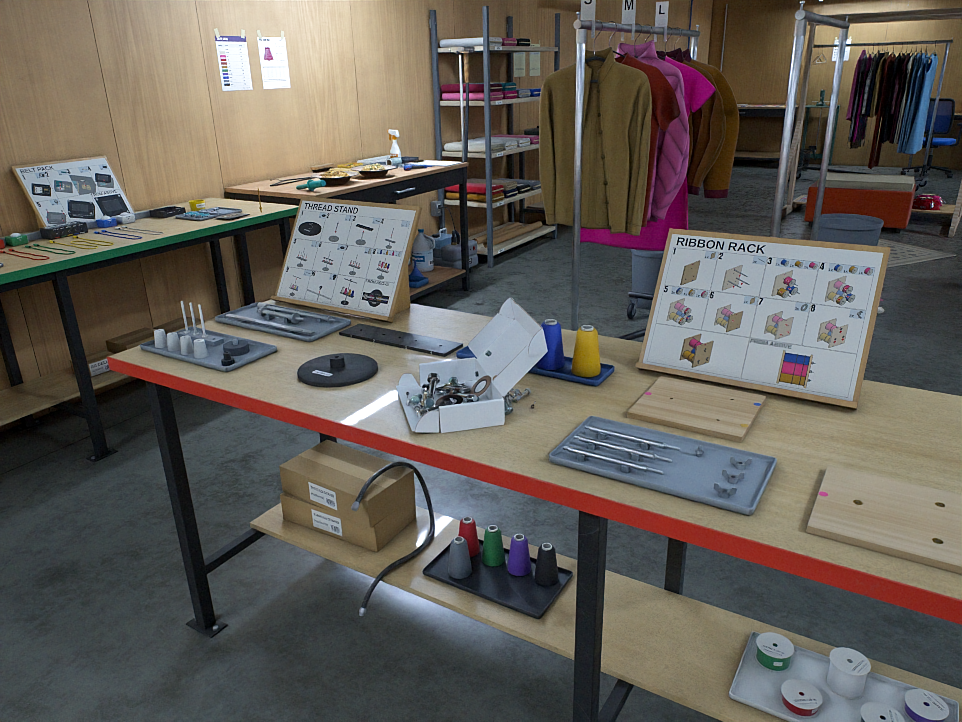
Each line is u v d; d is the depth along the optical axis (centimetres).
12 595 229.3
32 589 231.8
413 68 541.0
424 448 132.3
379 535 208.7
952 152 1025.2
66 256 282.1
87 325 362.0
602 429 132.7
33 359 342.5
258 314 206.7
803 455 126.3
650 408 142.2
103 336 370.2
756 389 148.7
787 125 266.3
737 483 117.7
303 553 245.6
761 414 141.3
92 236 316.6
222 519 265.6
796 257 150.9
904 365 382.1
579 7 749.2
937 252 597.3
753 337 152.1
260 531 224.7
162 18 367.3
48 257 280.0
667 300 162.1
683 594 221.9
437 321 198.2
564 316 470.7
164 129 378.8
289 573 235.9
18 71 315.6
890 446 128.4
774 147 1142.4
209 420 342.0
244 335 191.6
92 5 337.2
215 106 402.4
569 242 667.2
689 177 372.1
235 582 232.4
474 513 265.1
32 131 324.7
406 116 543.9
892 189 657.9
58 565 242.9
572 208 319.4
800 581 226.1
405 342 181.3
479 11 600.0
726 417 137.8
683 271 161.5
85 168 343.1
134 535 257.7
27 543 254.8
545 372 160.7
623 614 183.2
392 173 454.4
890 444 129.1
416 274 501.2
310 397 154.0
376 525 206.5
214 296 424.2
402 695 188.8
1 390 332.7
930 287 509.5
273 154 442.9
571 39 746.5
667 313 161.5
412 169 470.1
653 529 112.1
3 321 321.6
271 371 168.0
